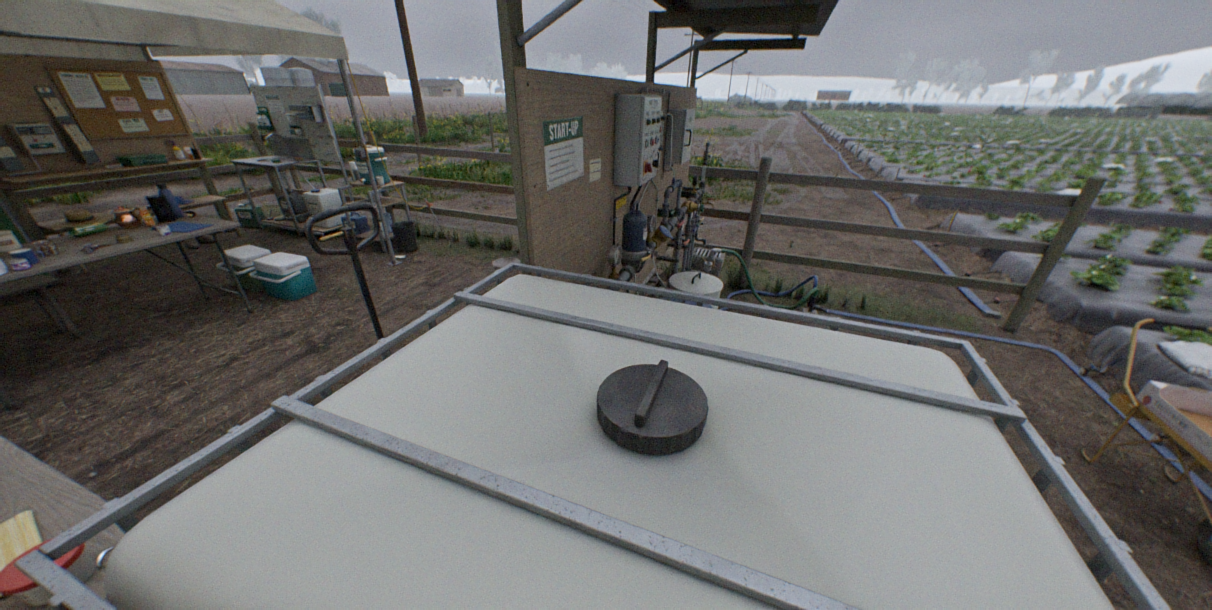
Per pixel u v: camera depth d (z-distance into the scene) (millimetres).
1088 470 2084
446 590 428
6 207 3805
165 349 2892
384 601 418
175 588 436
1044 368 2878
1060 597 433
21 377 2591
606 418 610
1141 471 2086
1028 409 2491
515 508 514
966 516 515
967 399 690
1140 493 1966
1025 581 447
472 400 692
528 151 1193
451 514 505
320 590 426
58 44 3828
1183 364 2385
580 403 690
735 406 691
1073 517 1846
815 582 442
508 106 1136
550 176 1337
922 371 789
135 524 532
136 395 2459
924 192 3171
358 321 3289
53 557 463
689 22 2032
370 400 688
